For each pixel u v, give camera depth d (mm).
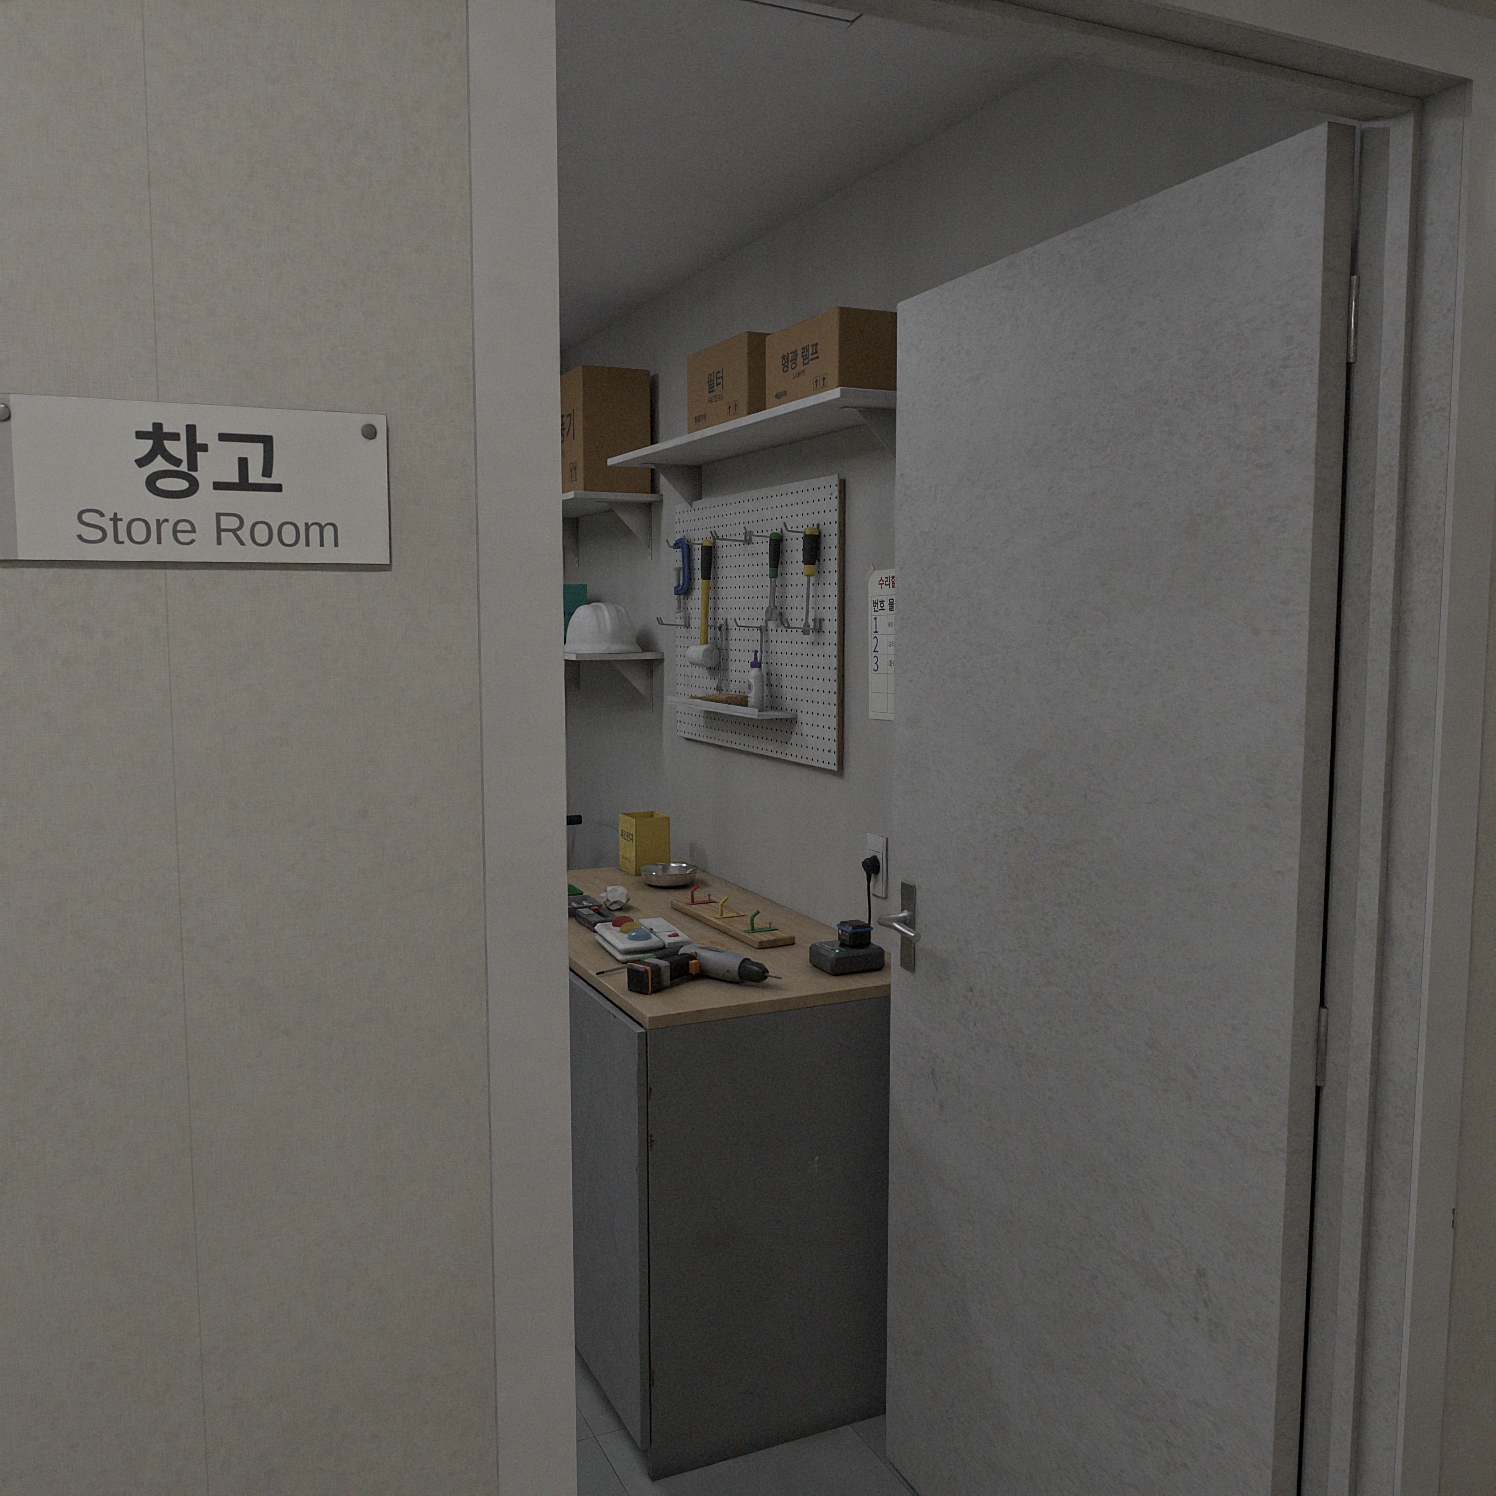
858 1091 2486
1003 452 1966
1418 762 1383
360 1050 935
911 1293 2324
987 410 1999
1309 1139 1519
